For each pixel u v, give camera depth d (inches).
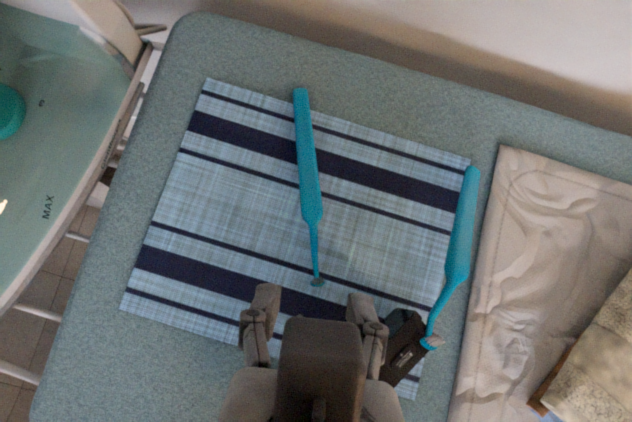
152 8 19.07
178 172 13.53
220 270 13.04
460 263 11.26
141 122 13.85
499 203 13.94
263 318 7.54
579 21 13.23
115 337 12.55
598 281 13.71
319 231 13.46
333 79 14.55
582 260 13.80
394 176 13.96
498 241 13.69
